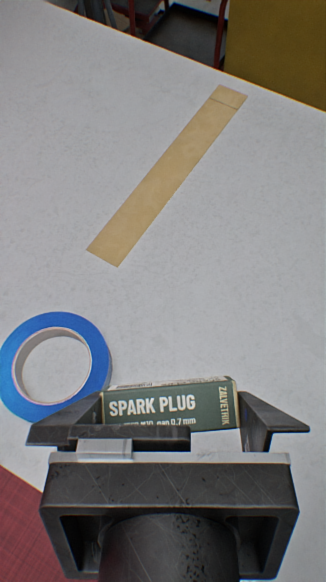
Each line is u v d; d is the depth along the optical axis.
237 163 0.590
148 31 1.952
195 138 0.611
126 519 0.175
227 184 0.576
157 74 0.667
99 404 0.265
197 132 0.615
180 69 0.670
